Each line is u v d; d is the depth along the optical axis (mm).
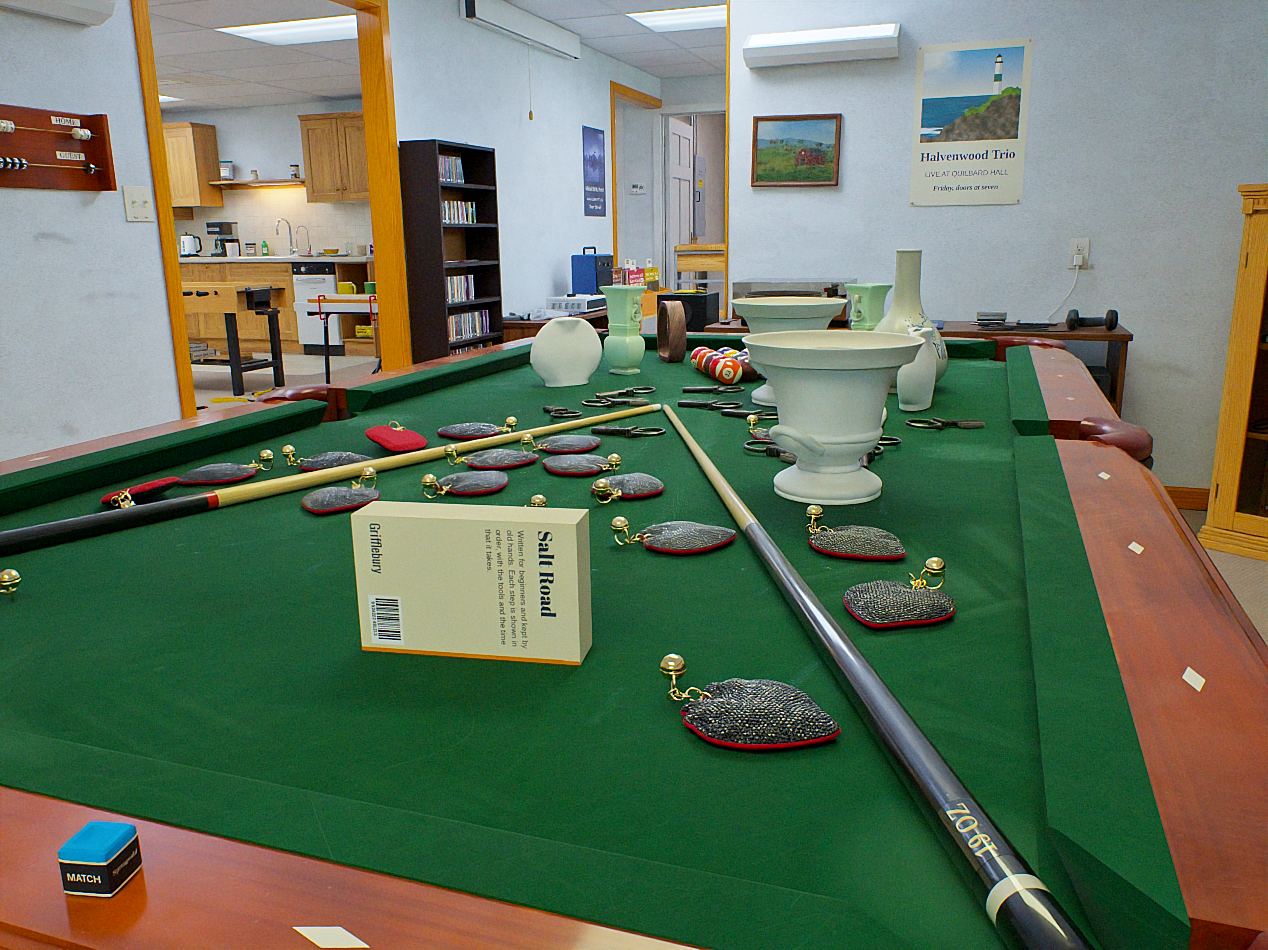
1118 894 438
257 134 9625
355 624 841
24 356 2949
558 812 563
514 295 5957
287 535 1096
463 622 764
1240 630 717
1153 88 3607
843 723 660
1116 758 531
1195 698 599
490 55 5487
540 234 6242
